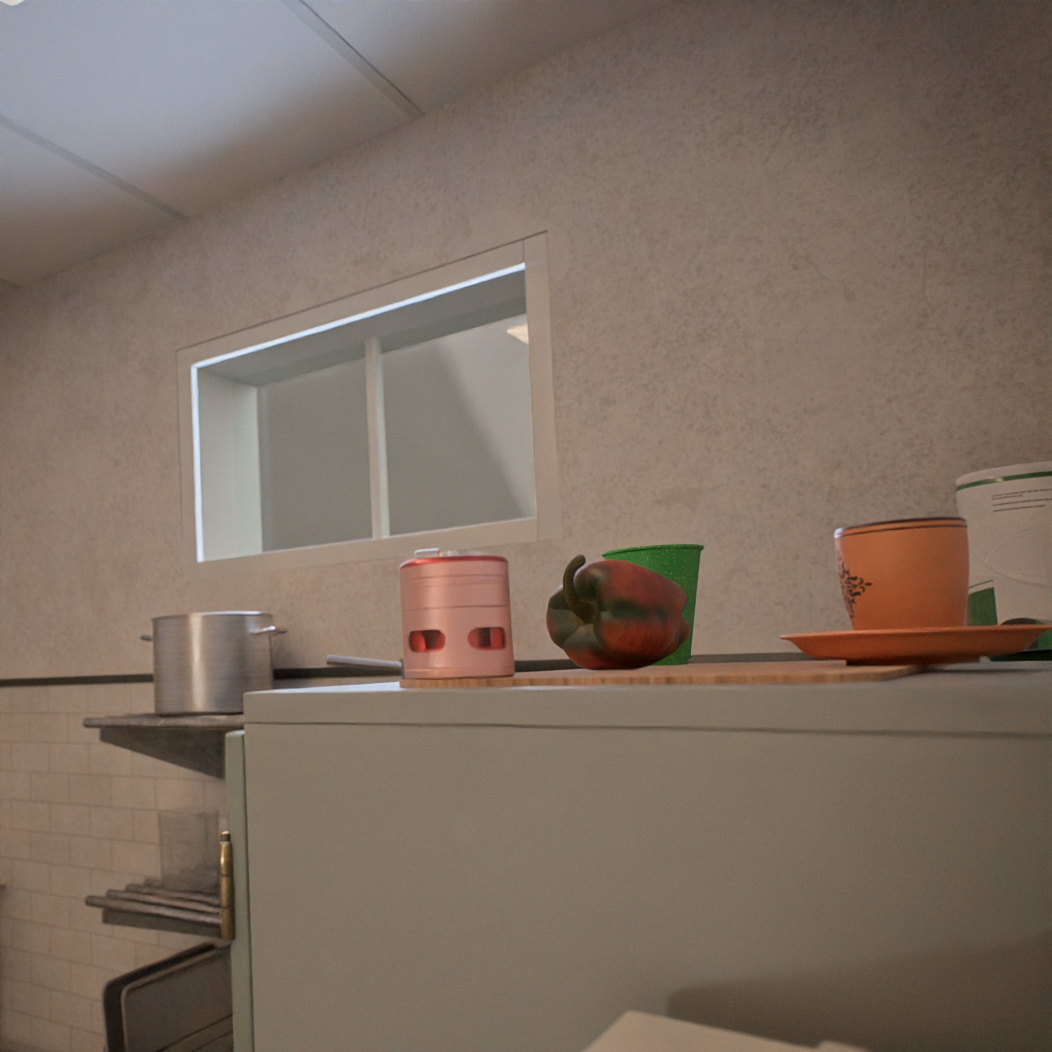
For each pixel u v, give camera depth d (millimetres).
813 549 1457
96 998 2355
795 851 388
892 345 1411
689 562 853
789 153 1502
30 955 2510
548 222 1726
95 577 2419
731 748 402
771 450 1496
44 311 2575
